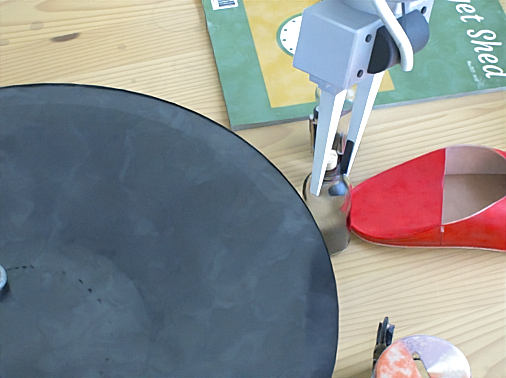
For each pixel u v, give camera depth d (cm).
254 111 115.3
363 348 98.5
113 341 96.0
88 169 105.1
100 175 104.7
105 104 107.8
